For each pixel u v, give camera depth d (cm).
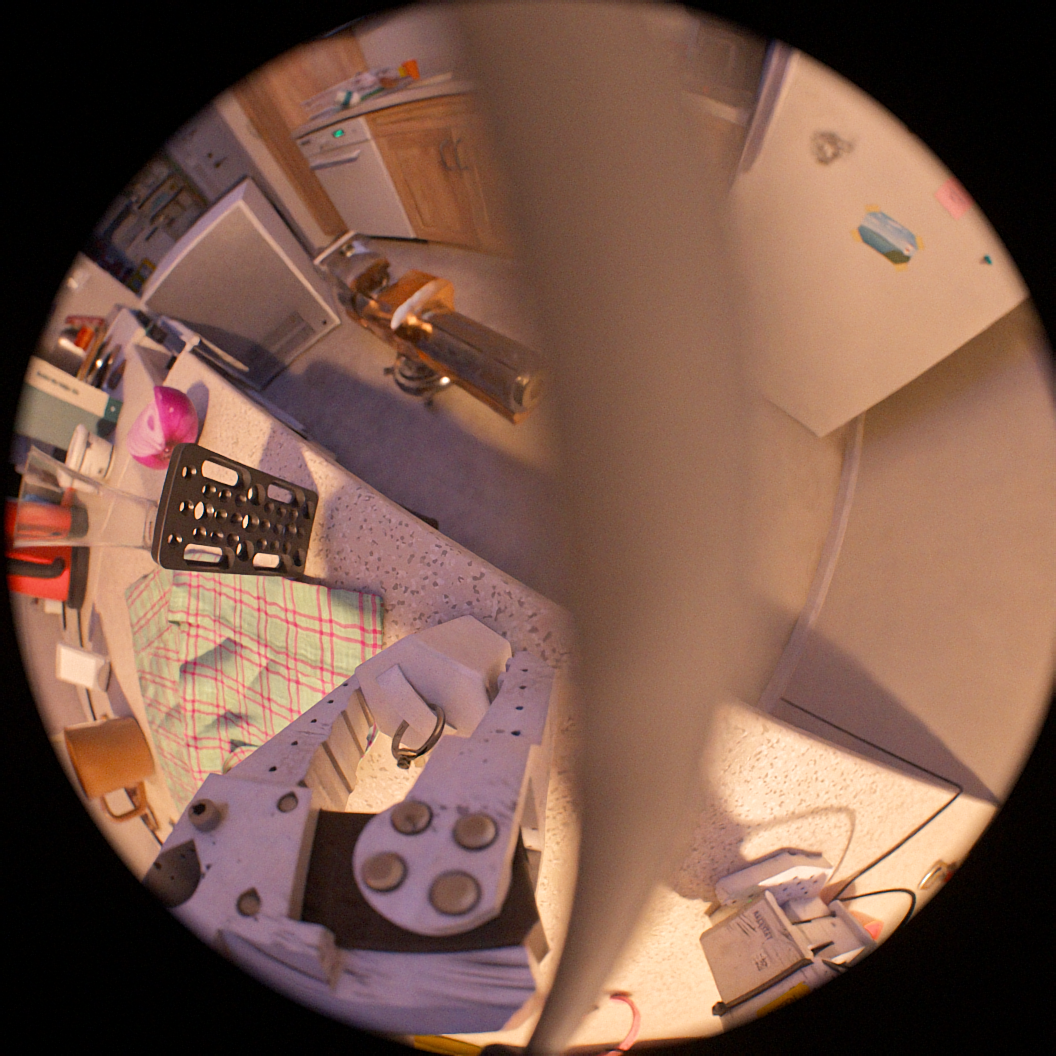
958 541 39.9
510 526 108.1
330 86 45.3
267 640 14.5
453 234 116.9
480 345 74.4
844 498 96.4
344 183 91.6
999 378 27.2
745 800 11.6
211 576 15.2
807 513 101.8
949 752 21.4
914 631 45.7
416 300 75.9
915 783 9.6
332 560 15.2
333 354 128.0
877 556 69.8
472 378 82.6
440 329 79.2
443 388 114.0
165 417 13.2
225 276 68.3
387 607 14.6
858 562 77.8
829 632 77.7
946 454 48.9
